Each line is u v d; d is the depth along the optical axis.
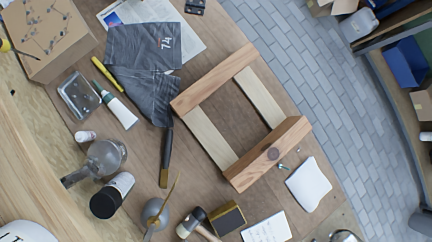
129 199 0.558
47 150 0.413
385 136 1.422
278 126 0.540
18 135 0.164
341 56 1.440
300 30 1.444
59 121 0.545
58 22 0.487
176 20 0.571
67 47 0.485
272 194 0.558
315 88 1.437
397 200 1.406
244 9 1.447
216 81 0.471
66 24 0.487
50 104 0.553
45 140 0.428
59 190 0.172
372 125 1.424
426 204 1.337
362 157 1.417
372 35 1.187
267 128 0.564
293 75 1.434
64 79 0.567
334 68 1.437
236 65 0.472
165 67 0.565
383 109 1.428
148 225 0.467
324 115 1.426
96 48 0.569
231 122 0.564
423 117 1.210
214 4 0.573
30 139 0.177
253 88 0.554
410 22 1.210
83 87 0.563
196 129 0.551
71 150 0.512
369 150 1.419
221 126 0.564
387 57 1.244
